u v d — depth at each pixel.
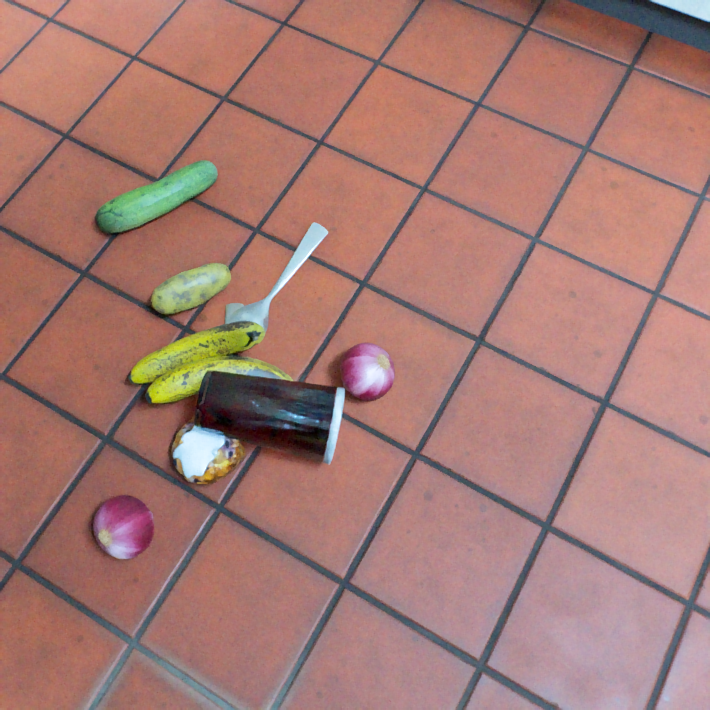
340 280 0.960
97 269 0.980
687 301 0.929
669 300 0.932
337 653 0.784
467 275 0.955
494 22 1.124
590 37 1.104
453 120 1.054
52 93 1.102
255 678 0.777
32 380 0.921
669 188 0.995
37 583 0.825
